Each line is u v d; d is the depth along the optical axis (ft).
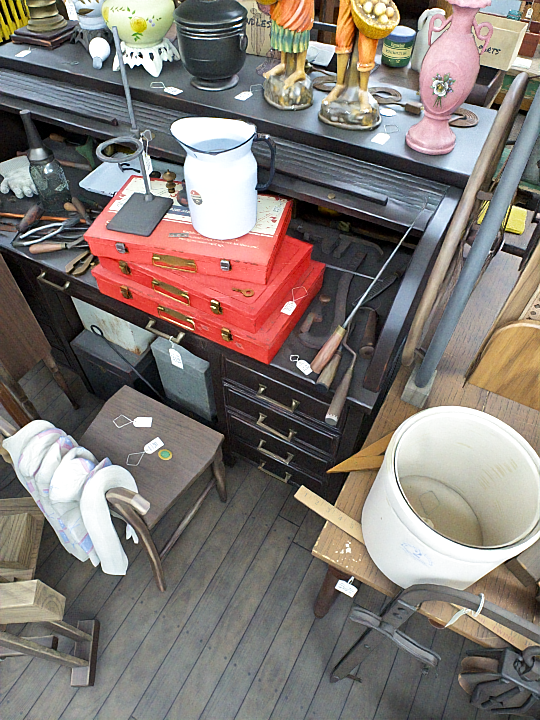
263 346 3.366
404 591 2.411
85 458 3.344
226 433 5.041
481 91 3.993
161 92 4.072
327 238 4.334
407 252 4.327
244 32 3.835
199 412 5.580
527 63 7.211
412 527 2.071
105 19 3.986
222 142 3.273
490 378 2.882
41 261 4.226
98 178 5.042
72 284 4.351
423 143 3.405
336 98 3.617
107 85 4.273
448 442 2.614
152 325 4.066
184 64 3.961
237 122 3.132
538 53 7.556
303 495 2.917
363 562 2.689
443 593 2.179
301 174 3.324
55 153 5.402
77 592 4.828
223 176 2.998
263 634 4.610
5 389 4.277
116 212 3.601
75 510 3.504
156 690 4.310
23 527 4.291
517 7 9.705
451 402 3.363
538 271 2.344
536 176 8.395
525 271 2.379
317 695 4.296
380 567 2.598
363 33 3.142
